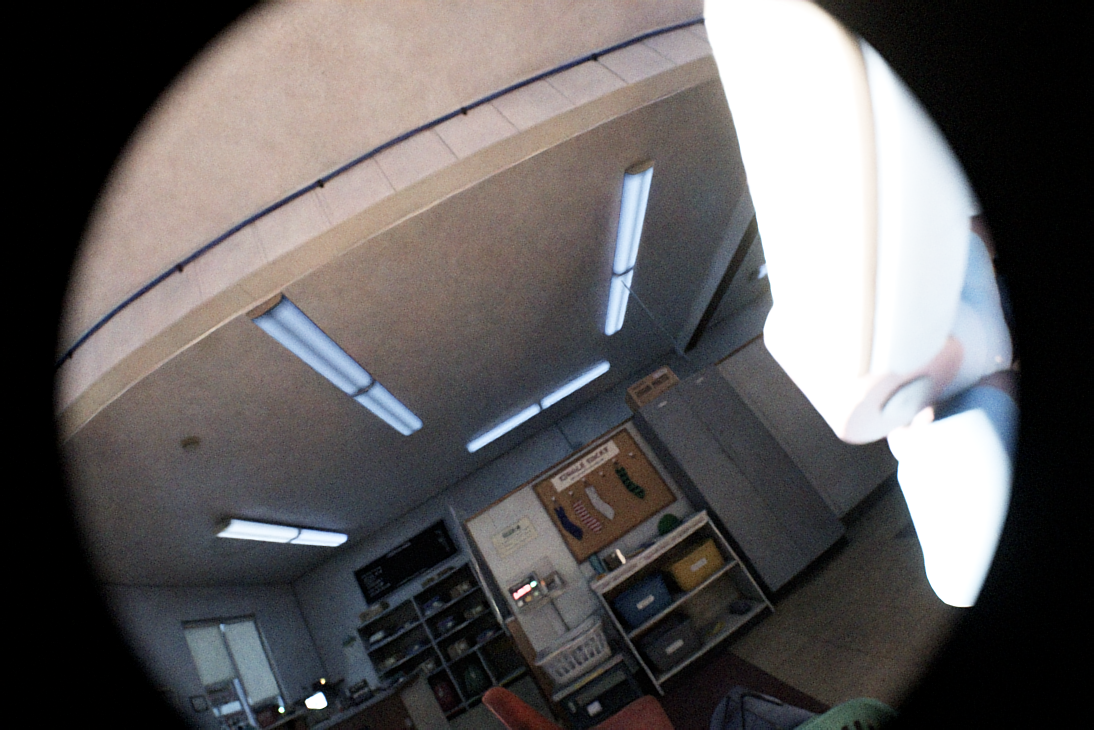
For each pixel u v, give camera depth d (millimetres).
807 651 1913
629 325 5539
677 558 3135
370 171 1781
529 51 1816
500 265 3152
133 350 1564
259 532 4297
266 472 3676
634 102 1991
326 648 6267
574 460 3510
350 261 2388
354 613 6439
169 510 3266
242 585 5586
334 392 3307
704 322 6655
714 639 2631
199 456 2971
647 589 2787
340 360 2914
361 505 5613
